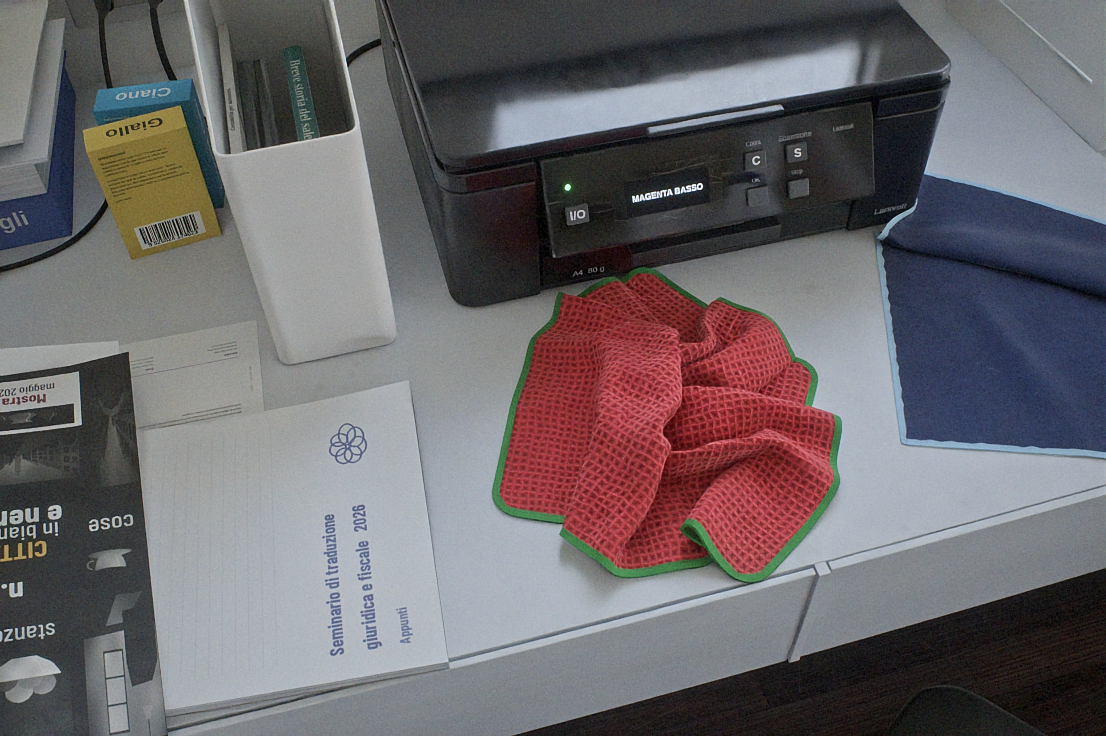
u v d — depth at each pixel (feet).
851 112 2.511
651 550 2.209
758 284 2.723
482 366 2.559
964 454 2.364
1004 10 3.279
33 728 1.884
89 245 2.869
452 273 2.598
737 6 2.702
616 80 2.496
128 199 2.692
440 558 2.218
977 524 2.246
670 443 2.359
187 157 2.673
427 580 2.143
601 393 2.314
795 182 2.532
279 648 2.051
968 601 2.523
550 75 2.514
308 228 2.268
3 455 2.273
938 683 4.615
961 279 2.717
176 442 2.381
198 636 2.070
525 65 2.543
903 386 2.489
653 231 2.505
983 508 2.271
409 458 2.329
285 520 2.242
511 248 2.544
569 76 2.510
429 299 2.709
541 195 2.447
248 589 2.136
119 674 1.991
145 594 2.119
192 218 2.809
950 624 4.798
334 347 2.561
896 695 4.584
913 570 2.299
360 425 2.391
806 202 2.568
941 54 2.551
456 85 2.495
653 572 2.175
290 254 2.308
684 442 2.341
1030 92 3.252
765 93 2.454
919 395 2.472
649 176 2.452
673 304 2.671
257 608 2.108
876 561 2.212
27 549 2.130
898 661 4.688
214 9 2.686
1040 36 3.149
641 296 2.691
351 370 2.559
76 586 2.098
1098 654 4.680
